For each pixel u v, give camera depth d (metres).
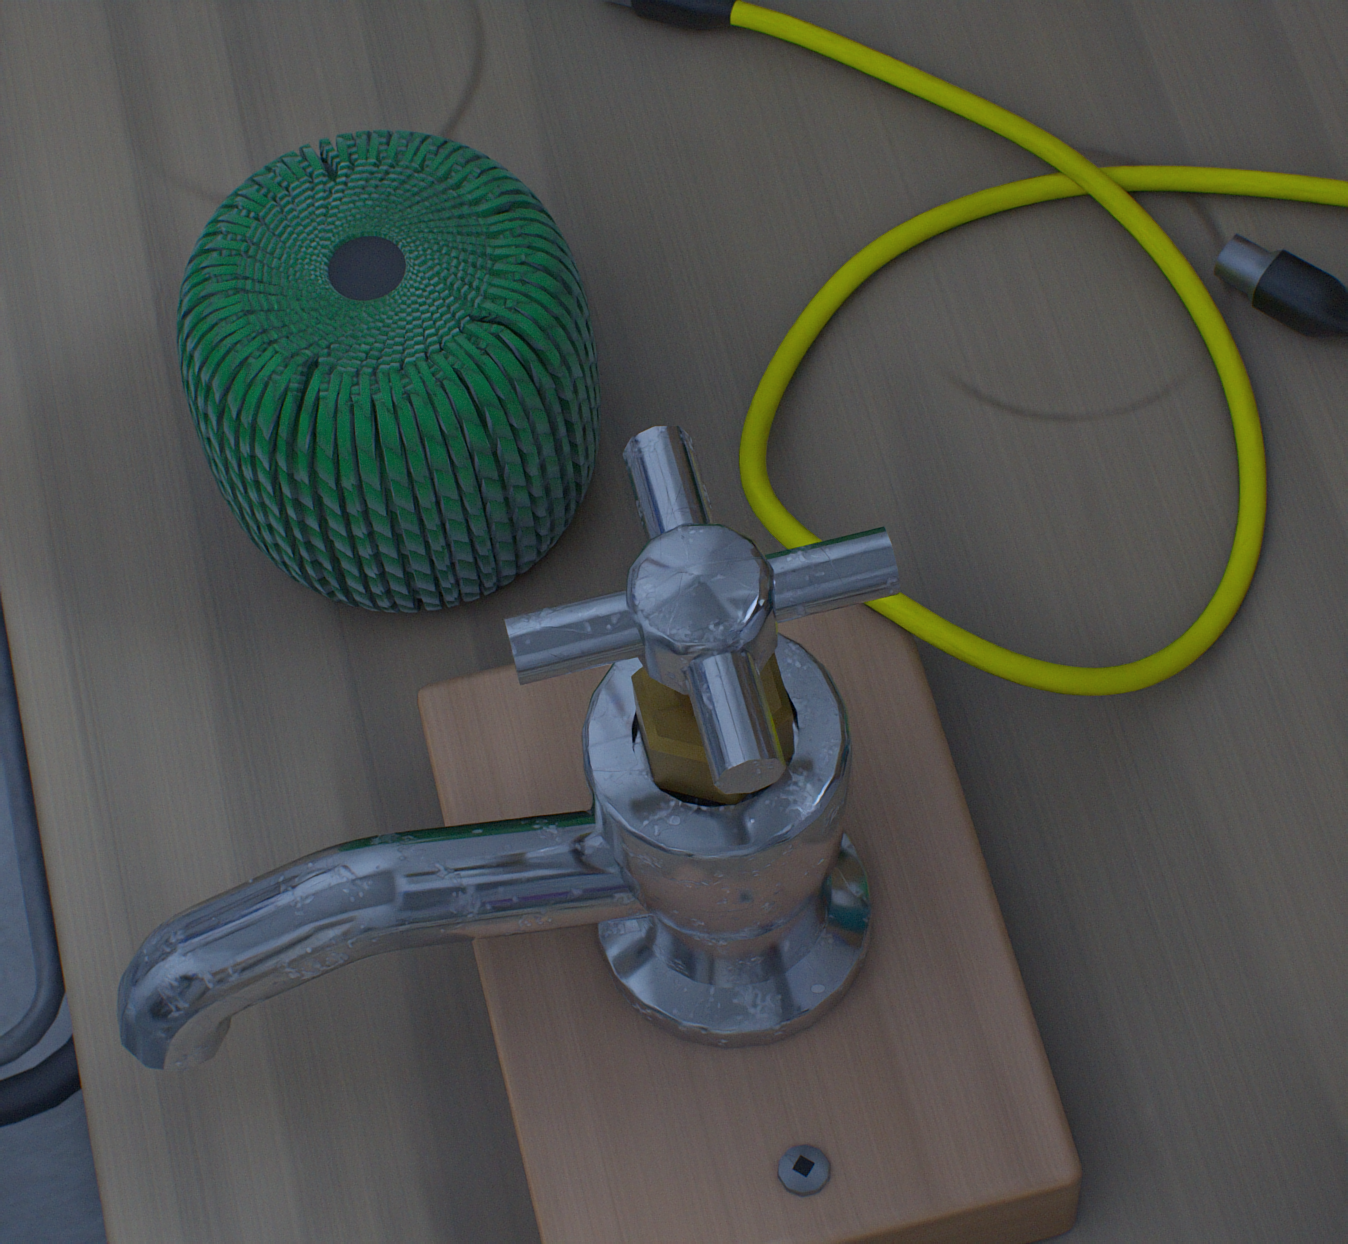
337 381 0.582
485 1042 0.600
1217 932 0.602
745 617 0.469
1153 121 0.690
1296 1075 0.589
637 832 0.507
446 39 0.710
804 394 0.662
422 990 0.606
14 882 1.143
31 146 0.703
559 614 0.474
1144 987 0.598
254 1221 0.587
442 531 0.604
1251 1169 0.581
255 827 0.624
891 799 0.586
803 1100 0.560
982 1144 0.554
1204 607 0.634
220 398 0.590
